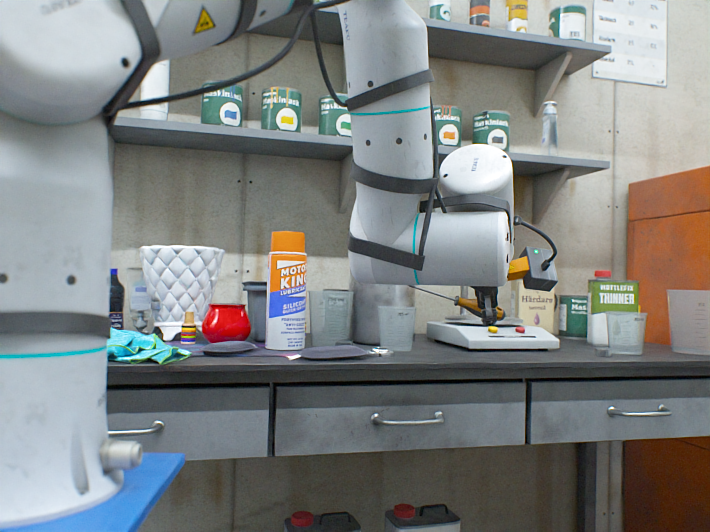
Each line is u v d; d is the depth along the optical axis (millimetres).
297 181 1671
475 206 786
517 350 1355
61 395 457
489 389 1167
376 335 1367
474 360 1150
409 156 730
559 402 1206
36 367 445
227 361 1042
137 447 496
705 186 1629
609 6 1946
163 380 1031
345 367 1057
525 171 1777
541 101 1827
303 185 1676
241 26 513
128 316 1550
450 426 1145
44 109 437
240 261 1626
